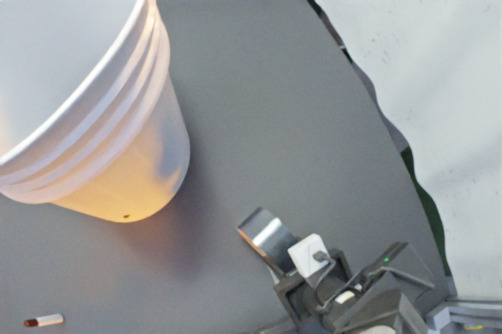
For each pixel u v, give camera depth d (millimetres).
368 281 266
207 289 476
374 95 1533
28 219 510
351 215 515
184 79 611
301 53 633
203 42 645
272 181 537
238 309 464
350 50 626
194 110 586
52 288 465
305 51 635
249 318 459
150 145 337
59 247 494
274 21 667
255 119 578
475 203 393
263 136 566
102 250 495
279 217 516
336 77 612
